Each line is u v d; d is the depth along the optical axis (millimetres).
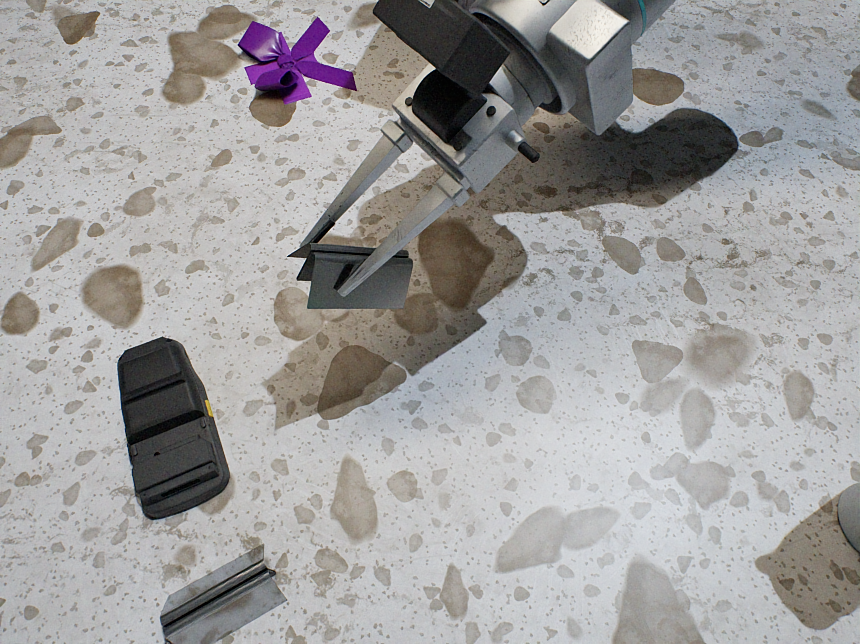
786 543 519
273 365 595
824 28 854
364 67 806
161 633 482
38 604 491
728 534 522
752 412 576
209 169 717
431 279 645
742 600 497
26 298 630
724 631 486
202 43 827
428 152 415
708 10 872
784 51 830
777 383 591
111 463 547
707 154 736
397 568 506
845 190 710
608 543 518
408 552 513
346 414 571
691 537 521
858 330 620
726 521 527
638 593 499
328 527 522
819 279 650
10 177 709
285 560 509
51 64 804
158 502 515
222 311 624
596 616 490
